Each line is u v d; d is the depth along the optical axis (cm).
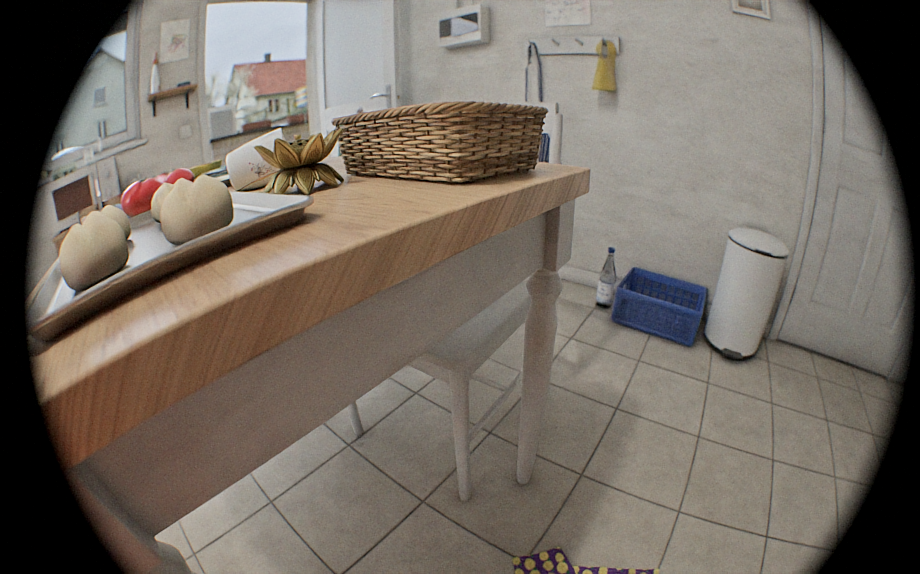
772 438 82.9
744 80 100.3
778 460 74.3
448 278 36.6
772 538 52.8
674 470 82.2
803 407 90.2
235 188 46.5
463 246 30.5
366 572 61.5
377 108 197.2
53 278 17.0
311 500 78.0
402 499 81.0
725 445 86.0
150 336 11.9
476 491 83.5
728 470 77.3
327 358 26.4
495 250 42.7
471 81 180.8
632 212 159.1
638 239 162.2
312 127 260.8
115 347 10.8
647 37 118.3
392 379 124.7
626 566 59.7
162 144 148.8
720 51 101.0
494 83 173.6
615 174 156.9
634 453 90.2
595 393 114.7
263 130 533.3
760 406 96.7
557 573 60.4
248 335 16.6
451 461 92.6
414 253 25.8
